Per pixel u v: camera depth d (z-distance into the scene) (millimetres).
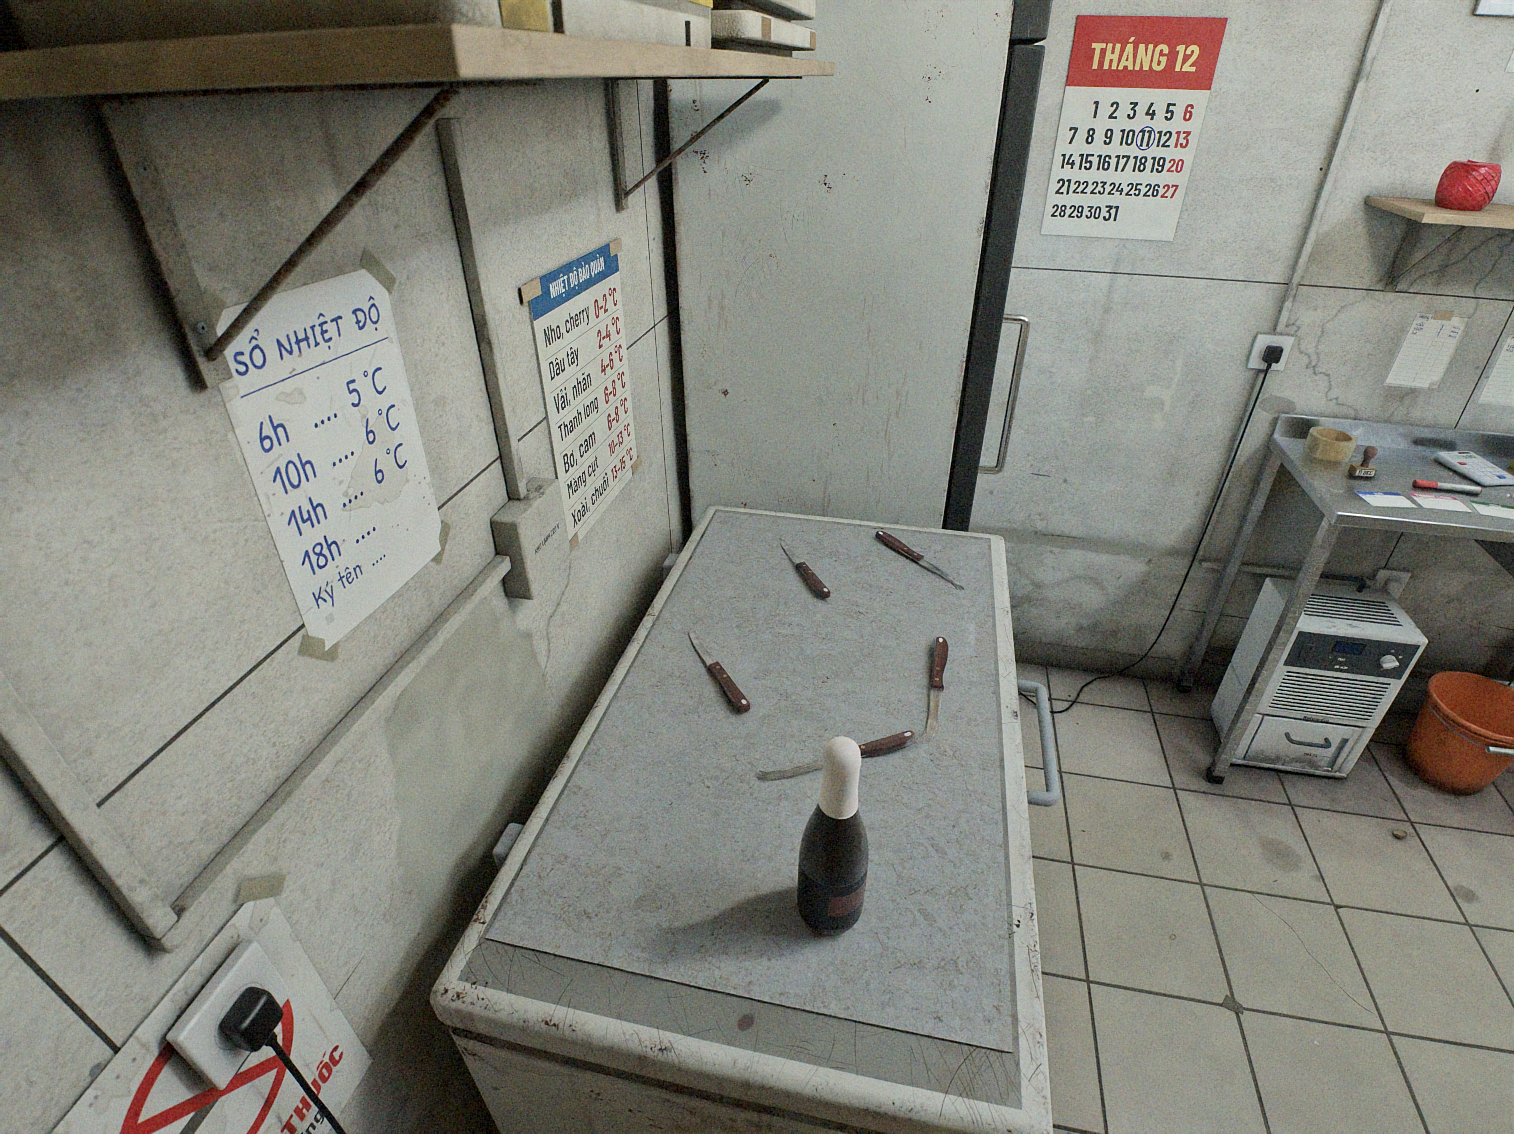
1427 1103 1383
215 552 561
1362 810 1967
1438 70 1478
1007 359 1981
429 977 914
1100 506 2142
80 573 465
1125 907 1747
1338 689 1895
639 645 1202
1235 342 1839
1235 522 2081
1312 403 1874
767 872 857
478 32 288
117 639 493
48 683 452
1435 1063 1442
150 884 514
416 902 871
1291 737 2004
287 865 667
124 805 509
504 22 330
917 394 1446
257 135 550
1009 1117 652
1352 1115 1372
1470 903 1732
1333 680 1882
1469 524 1542
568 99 1000
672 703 1088
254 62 293
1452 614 2082
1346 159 1594
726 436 1580
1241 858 1852
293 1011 686
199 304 509
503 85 379
